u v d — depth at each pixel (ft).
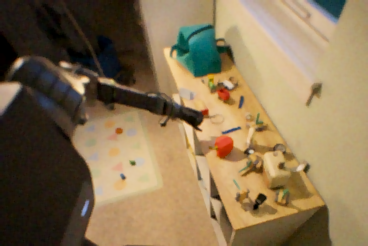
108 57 5.967
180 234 4.636
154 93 2.519
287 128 2.971
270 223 2.656
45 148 0.930
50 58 7.629
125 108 6.673
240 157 2.941
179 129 6.148
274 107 3.147
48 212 0.954
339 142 2.164
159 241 4.579
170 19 4.184
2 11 6.364
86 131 6.217
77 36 5.036
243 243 3.147
